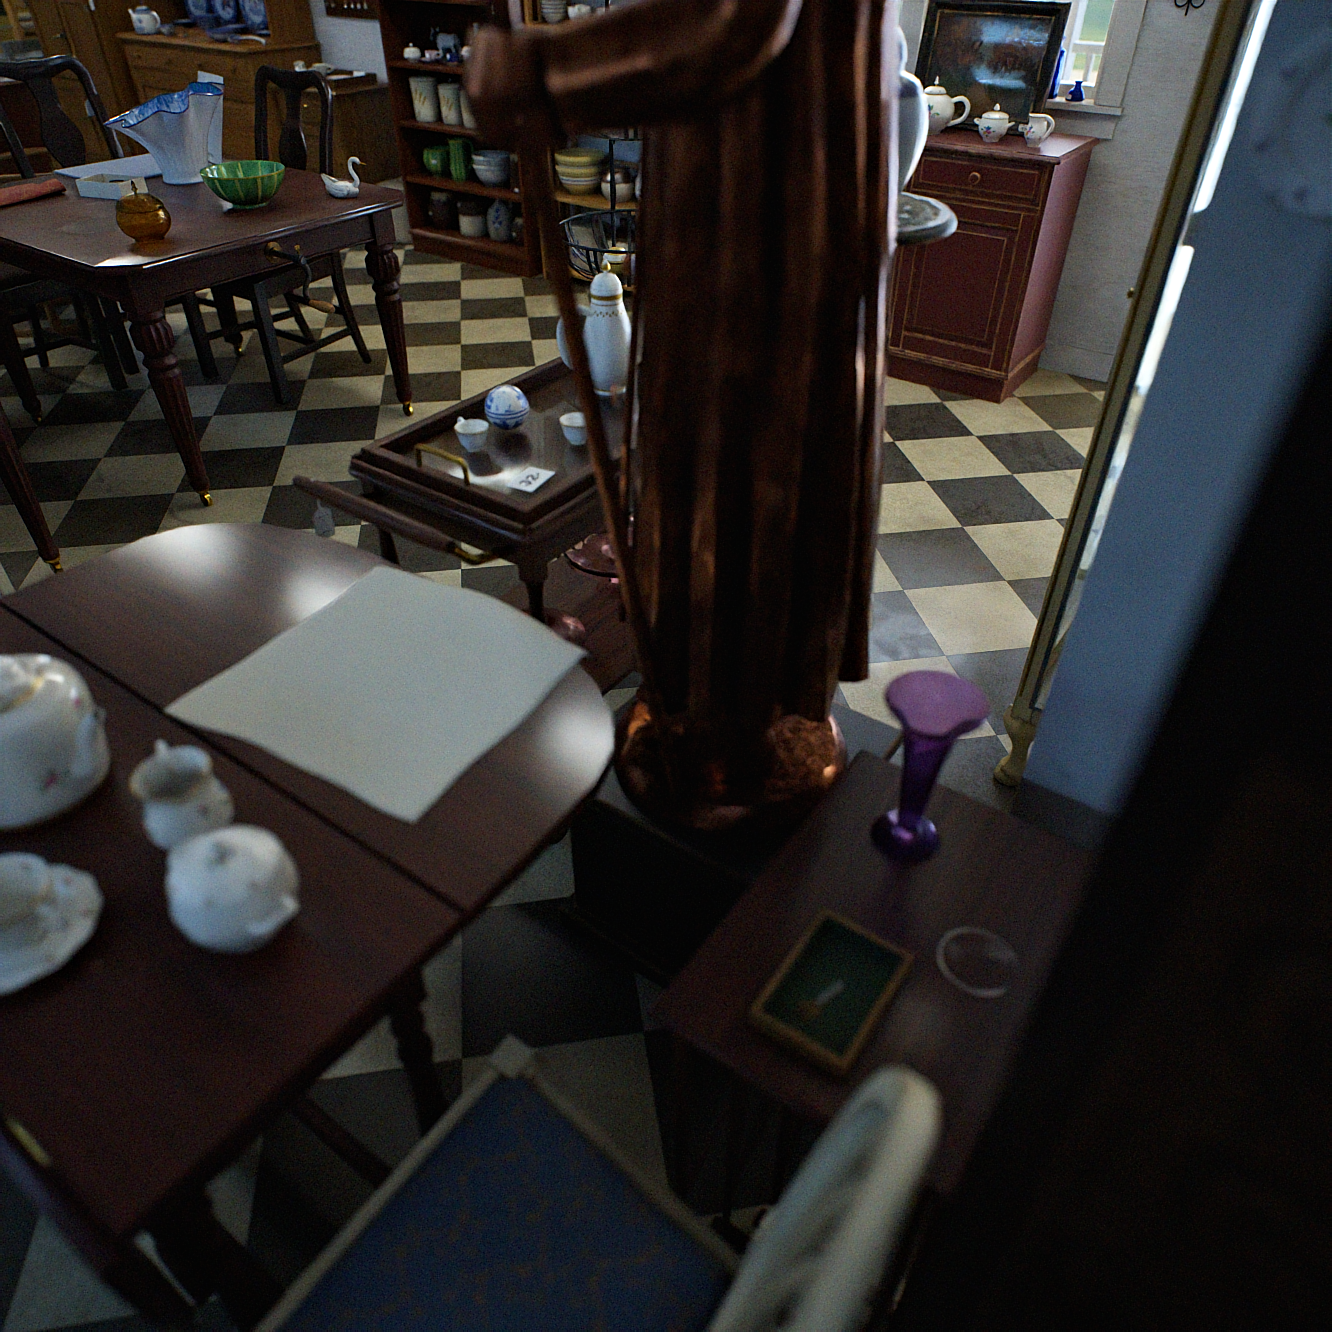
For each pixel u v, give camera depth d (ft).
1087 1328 1.803
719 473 3.605
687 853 4.778
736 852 4.752
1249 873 1.198
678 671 4.351
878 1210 1.748
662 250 3.530
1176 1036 1.393
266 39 17.382
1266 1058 1.258
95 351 13.594
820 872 3.820
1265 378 3.249
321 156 11.642
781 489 3.621
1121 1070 1.502
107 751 3.567
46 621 4.350
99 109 12.802
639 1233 3.154
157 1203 2.422
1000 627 8.471
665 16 2.515
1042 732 4.480
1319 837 1.110
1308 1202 1.294
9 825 3.330
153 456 11.033
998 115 10.912
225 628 4.315
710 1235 3.244
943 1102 3.089
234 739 3.741
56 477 10.625
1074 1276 1.786
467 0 14.289
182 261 8.659
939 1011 3.343
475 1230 3.151
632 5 2.560
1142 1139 1.516
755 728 4.215
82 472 10.720
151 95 19.107
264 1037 2.761
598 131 2.736
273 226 9.384
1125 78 11.029
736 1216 4.669
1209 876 1.246
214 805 3.186
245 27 18.041
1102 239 12.030
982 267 11.516
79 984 2.894
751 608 3.924
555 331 14.274
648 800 4.934
